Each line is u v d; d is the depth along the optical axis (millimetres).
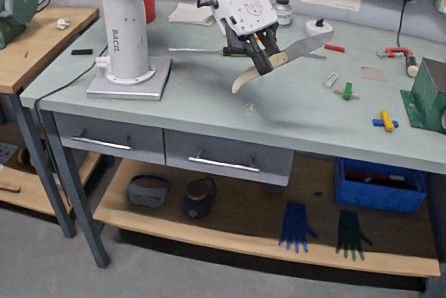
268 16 626
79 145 1010
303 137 793
